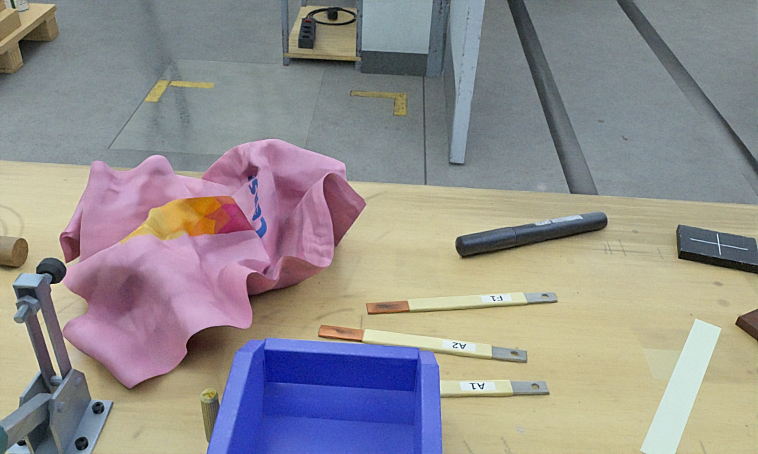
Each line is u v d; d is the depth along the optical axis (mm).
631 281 549
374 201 630
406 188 649
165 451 409
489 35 3397
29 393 392
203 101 2717
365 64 2961
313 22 3171
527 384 456
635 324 510
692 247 575
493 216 616
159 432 420
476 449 417
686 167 2421
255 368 388
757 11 3826
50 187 631
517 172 2358
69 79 2840
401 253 569
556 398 451
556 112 2719
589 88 2931
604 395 454
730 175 2387
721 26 3609
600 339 496
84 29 3292
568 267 561
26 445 406
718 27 3596
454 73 2382
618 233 602
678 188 2308
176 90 2789
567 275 553
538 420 436
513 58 3171
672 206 639
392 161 2391
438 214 616
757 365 480
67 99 2693
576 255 574
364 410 419
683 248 573
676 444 424
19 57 2900
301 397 420
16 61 2879
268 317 503
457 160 2362
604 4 3840
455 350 478
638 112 2760
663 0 3931
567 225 586
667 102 2844
